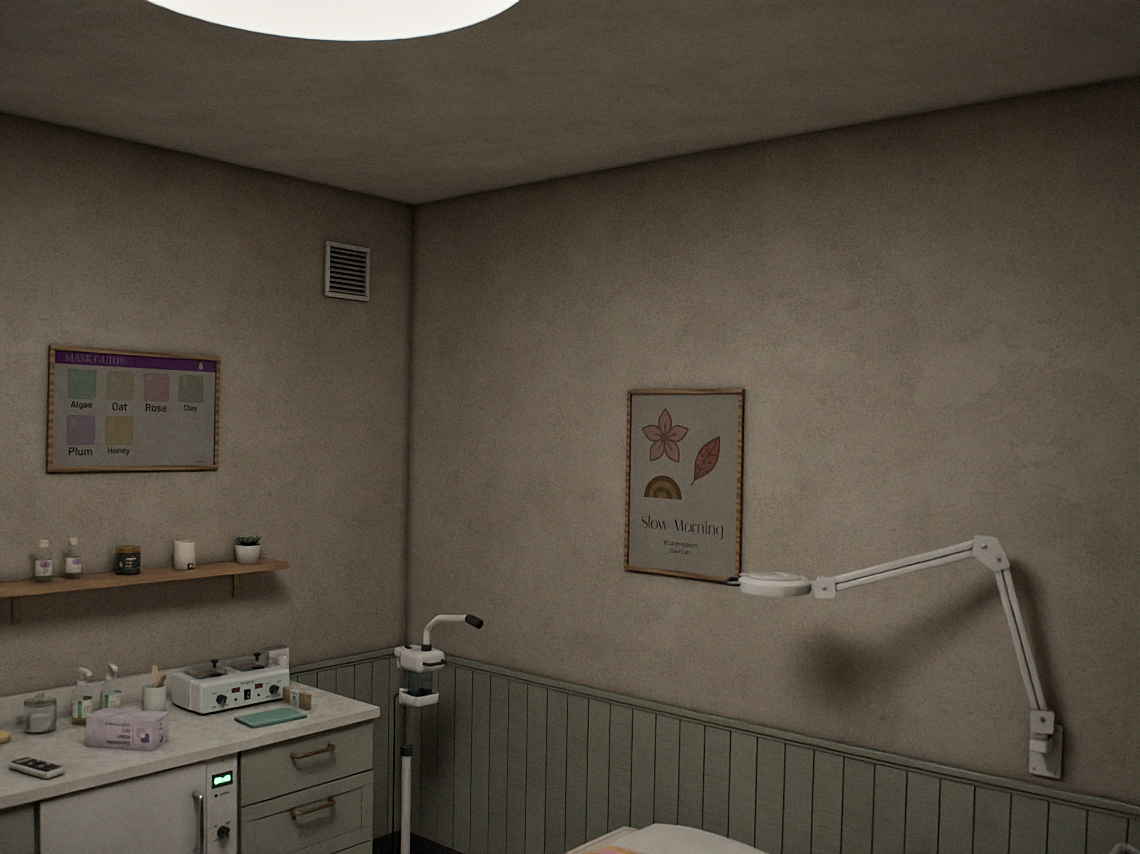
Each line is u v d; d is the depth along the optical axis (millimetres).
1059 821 2582
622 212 3539
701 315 3326
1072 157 2601
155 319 3372
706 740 3275
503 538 3876
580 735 3609
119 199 3269
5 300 3001
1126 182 2517
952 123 2805
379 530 4115
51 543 3115
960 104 2776
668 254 3413
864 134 2972
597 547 3585
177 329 3433
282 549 3764
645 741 3428
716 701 3264
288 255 3769
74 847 2592
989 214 2737
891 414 2908
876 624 2925
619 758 3497
